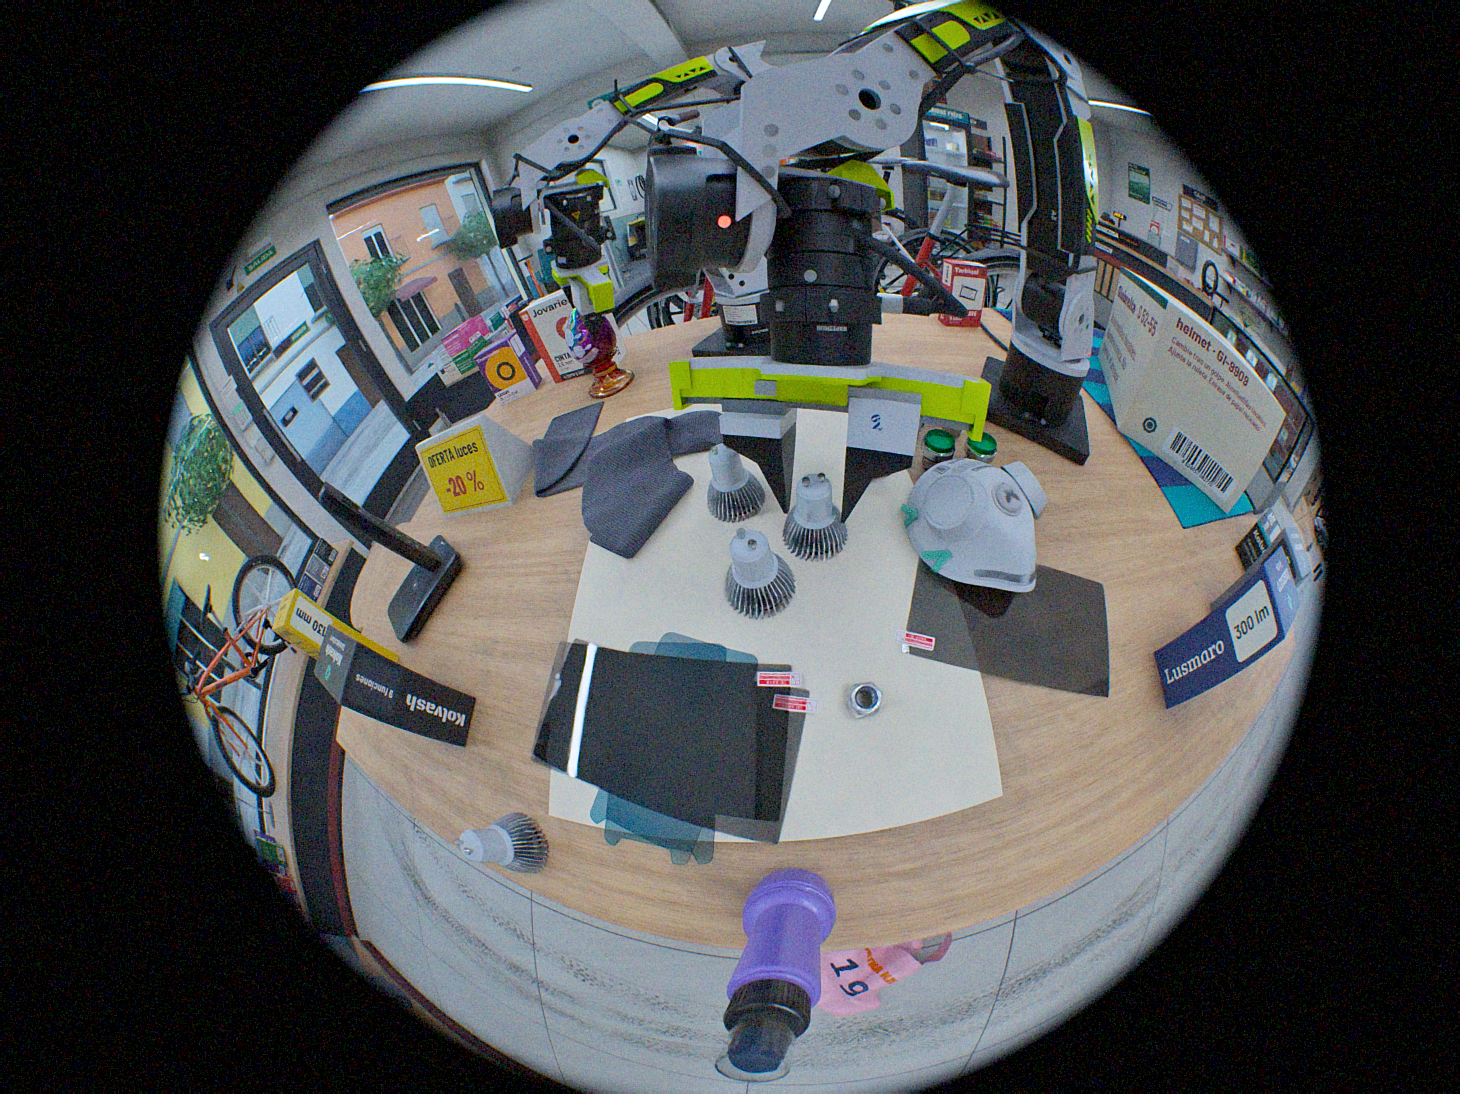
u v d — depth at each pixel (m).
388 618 0.290
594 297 0.286
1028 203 0.133
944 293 0.130
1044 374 0.237
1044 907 0.263
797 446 0.312
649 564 0.264
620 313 0.748
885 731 0.167
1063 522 0.219
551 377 0.567
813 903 0.097
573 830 0.156
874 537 0.243
